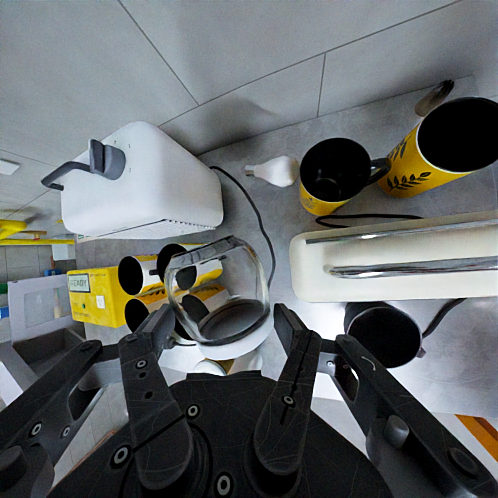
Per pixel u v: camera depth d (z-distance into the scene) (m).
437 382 0.243
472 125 0.158
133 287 0.349
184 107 0.253
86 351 0.065
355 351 0.072
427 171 0.167
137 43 0.159
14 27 0.129
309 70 0.209
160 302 0.342
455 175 0.154
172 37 0.158
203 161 0.390
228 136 0.340
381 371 0.060
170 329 0.112
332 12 0.148
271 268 0.342
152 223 0.225
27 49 0.146
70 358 0.061
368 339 0.244
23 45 0.143
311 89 0.239
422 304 0.251
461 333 0.231
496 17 0.149
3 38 0.135
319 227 0.307
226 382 0.058
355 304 0.235
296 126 0.313
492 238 0.117
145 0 0.128
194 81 0.211
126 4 0.129
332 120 0.290
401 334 0.212
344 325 0.228
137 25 0.144
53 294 1.452
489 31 0.162
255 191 0.348
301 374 0.055
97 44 0.154
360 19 0.154
